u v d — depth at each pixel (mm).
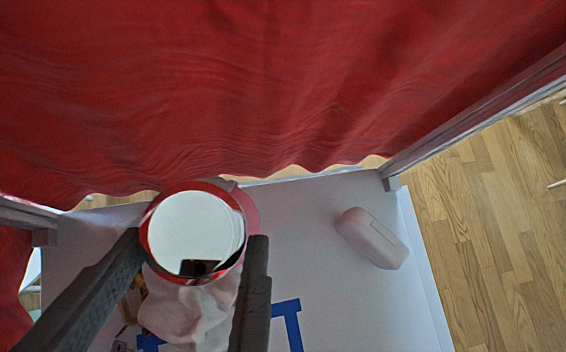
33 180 434
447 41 291
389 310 605
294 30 235
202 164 525
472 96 433
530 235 1643
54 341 102
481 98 399
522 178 1730
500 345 1462
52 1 173
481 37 294
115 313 531
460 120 438
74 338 109
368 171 677
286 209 626
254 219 215
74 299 118
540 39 326
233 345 105
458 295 1494
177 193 150
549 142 1827
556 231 1675
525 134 1815
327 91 360
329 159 569
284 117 374
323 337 573
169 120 351
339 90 366
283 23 227
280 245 605
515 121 1829
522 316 1517
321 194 646
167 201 149
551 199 1724
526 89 340
